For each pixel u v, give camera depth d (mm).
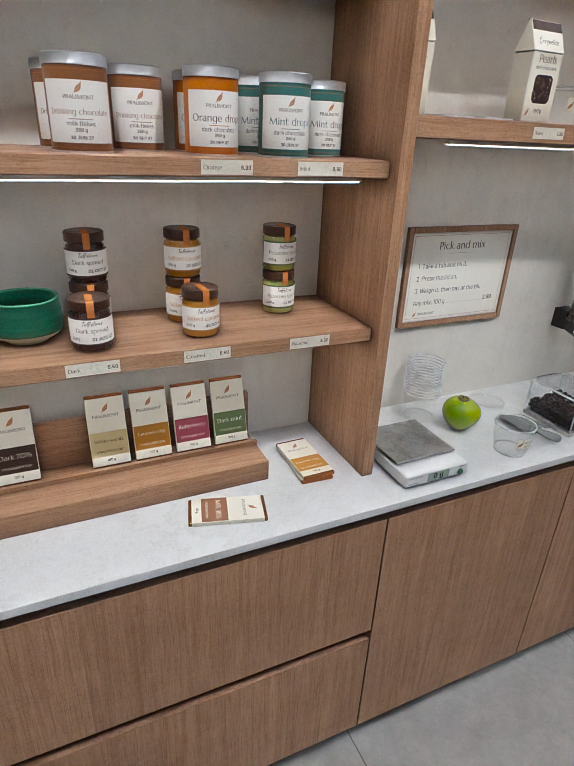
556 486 1443
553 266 1645
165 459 1187
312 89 1005
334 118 1029
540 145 1171
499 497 1352
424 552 1315
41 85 856
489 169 1401
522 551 1507
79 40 933
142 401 1168
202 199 1129
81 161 782
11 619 921
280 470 1270
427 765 1507
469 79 1272
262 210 1192
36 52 915
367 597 1293
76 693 1030
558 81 1379
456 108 1289
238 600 1111
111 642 1014
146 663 1075
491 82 1300
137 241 1109
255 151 1025
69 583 934
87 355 926
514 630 1683
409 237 1368
